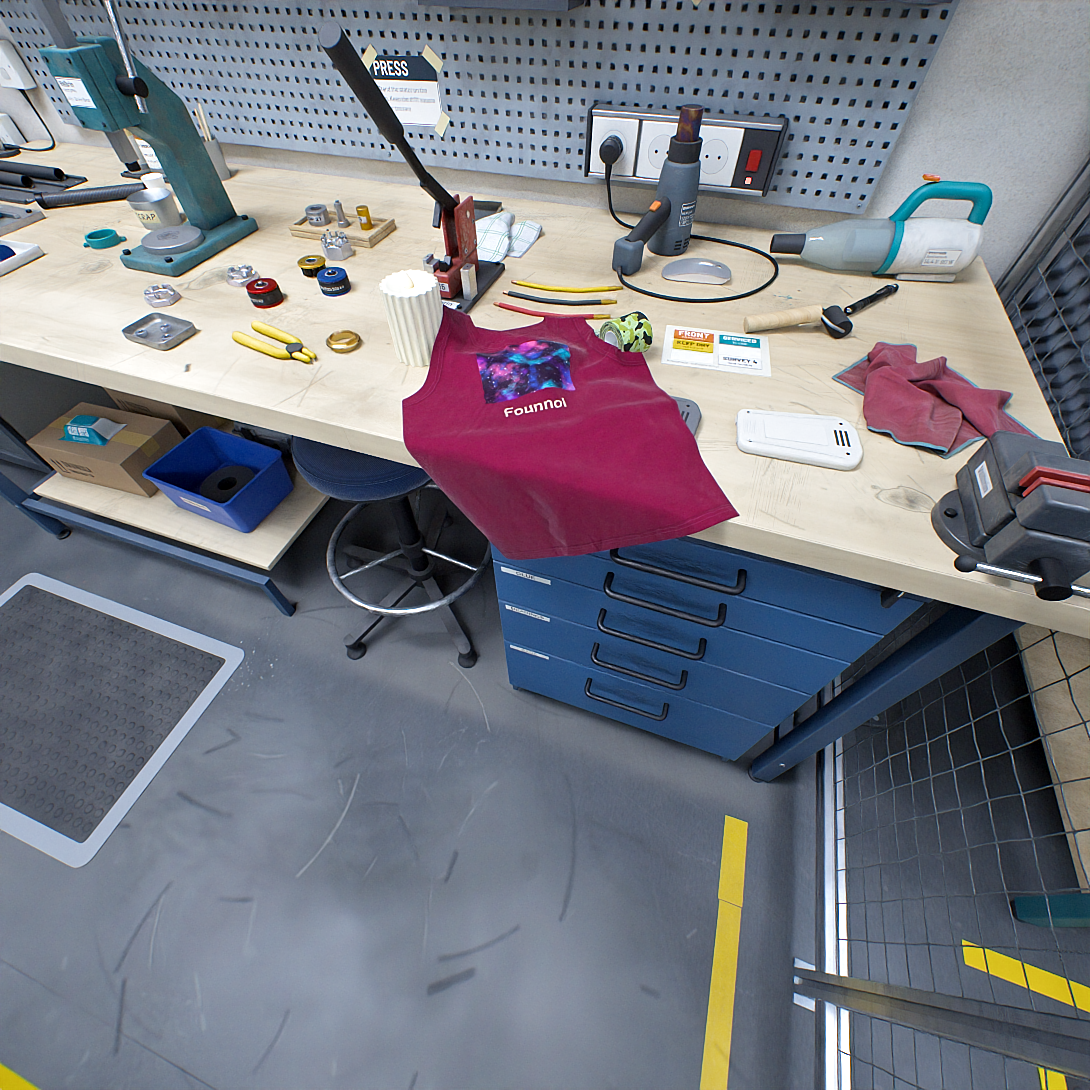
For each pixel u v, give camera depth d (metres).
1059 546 0.408
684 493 0.542
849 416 0.626
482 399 0.646
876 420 0.614
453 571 1.460
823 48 0.765
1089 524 0.389
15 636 1.432
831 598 0.602
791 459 0.571
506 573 0.818
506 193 1.097
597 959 0.991
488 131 0.996
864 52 0.754
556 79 0.920
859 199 0.905
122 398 1.608
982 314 0.777
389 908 1.044
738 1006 0.948
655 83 0.859
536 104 0.937
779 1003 0.950
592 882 1.069
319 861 1.096
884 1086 0.883
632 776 1.198
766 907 1.041
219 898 1.056
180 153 0.855
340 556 1.607
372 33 0.961
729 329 0.754
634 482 0.552
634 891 1.059
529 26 0.858
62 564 1.594
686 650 0.811
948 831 1.123
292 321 0.776
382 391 0.664
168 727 1.270
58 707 1.305
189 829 1.135
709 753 1.229
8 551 1.627
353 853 1.104
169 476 1.434
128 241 0.965
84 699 1.317
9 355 0.763
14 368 1.506
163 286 0.818
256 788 1.187
